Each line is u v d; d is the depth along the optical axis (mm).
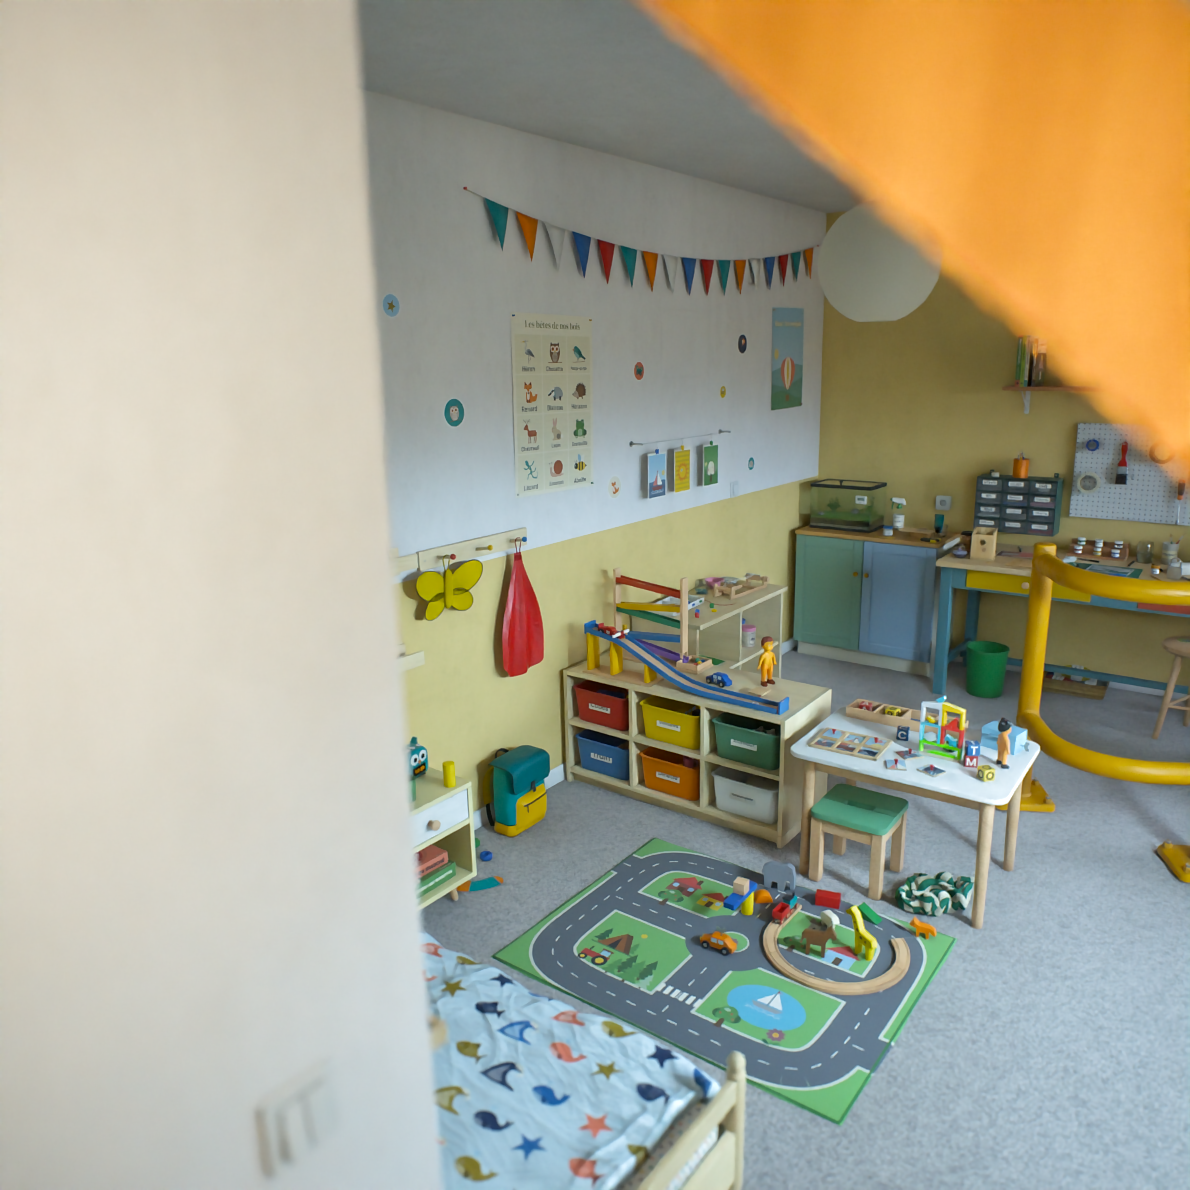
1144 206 344
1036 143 361
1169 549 4658
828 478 5834
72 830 672
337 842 874
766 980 2740
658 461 4302
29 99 586
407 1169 1011
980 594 5412
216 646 747
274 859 819
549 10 2218
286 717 810
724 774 3711
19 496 615
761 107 3132
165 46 650
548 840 3589
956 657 5562
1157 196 341
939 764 3056
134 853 713
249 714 780
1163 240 343
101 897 696
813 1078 2356
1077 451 4924
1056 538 5098
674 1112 1755
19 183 589
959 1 367
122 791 699
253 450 751
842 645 5553
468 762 3616
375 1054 950
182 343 691
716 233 4550
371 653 878
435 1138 1043
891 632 5357
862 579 5393
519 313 3513
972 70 370
